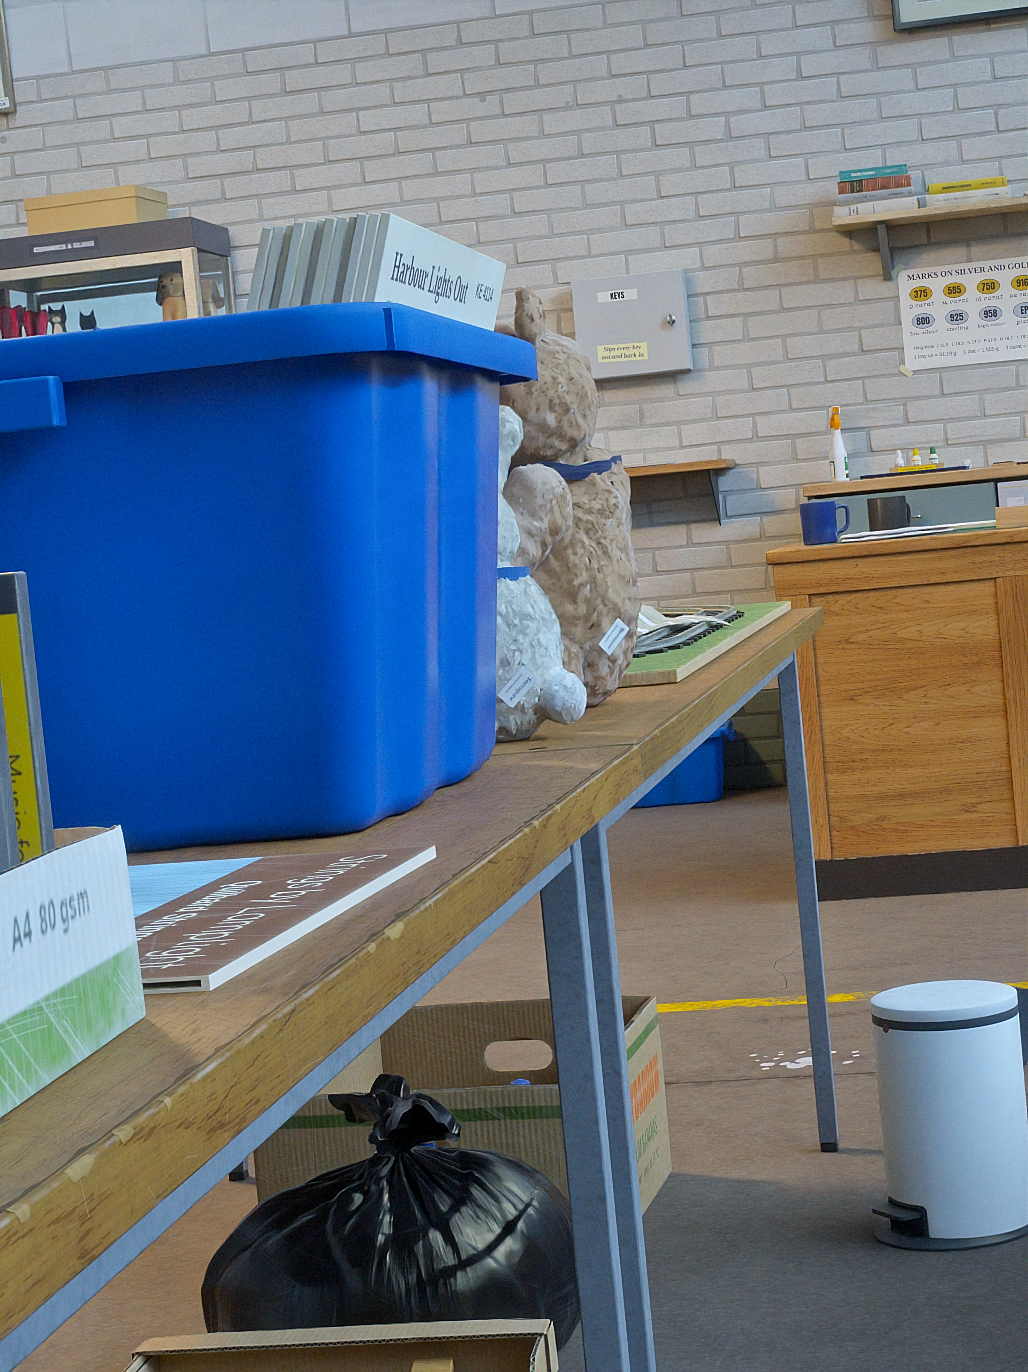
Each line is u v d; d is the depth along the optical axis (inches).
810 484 308.21
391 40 313.01
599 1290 64.33
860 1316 108.52
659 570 312.10
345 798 51.06
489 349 58.05
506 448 70.93
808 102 304.81
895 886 219.14
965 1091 116.54
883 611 217.86
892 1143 118.74
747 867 245.26
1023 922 200.56
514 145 311.36
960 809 217.97
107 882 32.02
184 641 50.92
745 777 312.16
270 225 317.46
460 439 58.68
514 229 312.17
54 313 314.31
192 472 50.29
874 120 303.62
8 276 305.61
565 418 78.10
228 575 50.53
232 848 51.07
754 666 96.83
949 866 218.19
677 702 78.45
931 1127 116.98
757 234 306.95
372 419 50.78
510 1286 103.29
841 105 304.10
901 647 217.82
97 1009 31.15
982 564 215.86
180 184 319.22
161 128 319.04
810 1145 137.92
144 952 37.26
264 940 37.32
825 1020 135.60
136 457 50.36
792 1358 104.04
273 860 46.76
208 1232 131.90
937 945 194.12
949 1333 105.27
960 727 217.45
